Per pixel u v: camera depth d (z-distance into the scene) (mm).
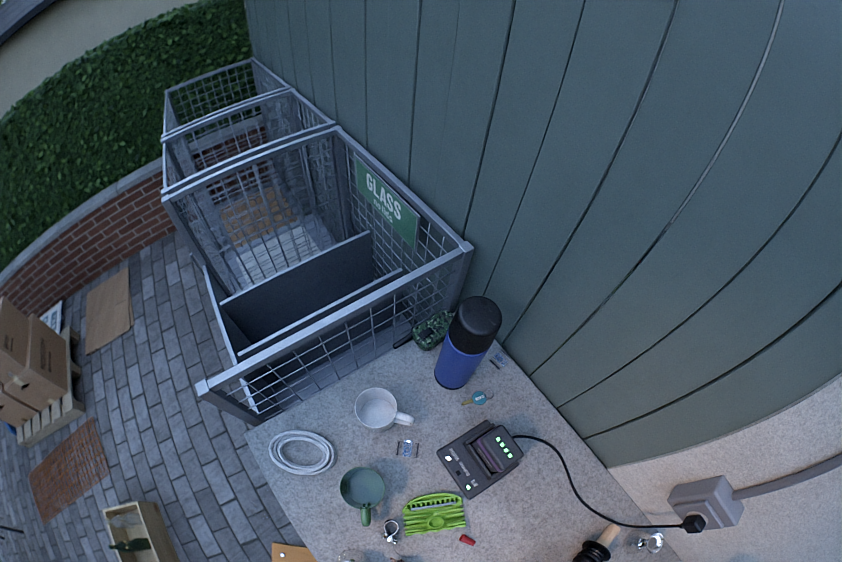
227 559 869
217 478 1091
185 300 1615
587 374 516
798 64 77
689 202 256
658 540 377
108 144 1290
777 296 189
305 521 472
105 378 1251
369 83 681
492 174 514
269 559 911
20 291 1109
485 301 473
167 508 942
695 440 332
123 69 1058
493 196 538
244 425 1261
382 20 518
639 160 291
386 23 515
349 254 1029
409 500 515
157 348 1419
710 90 180
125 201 1509
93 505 803
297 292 1002
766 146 151
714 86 174
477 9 345
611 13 215
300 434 559
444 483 537
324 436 578
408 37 487
